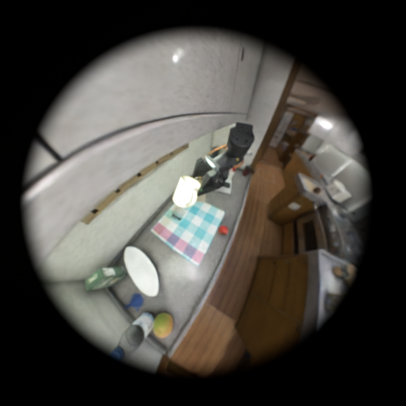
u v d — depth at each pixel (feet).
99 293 0.929
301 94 2.430
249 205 5.941
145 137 0.298
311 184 3.094
